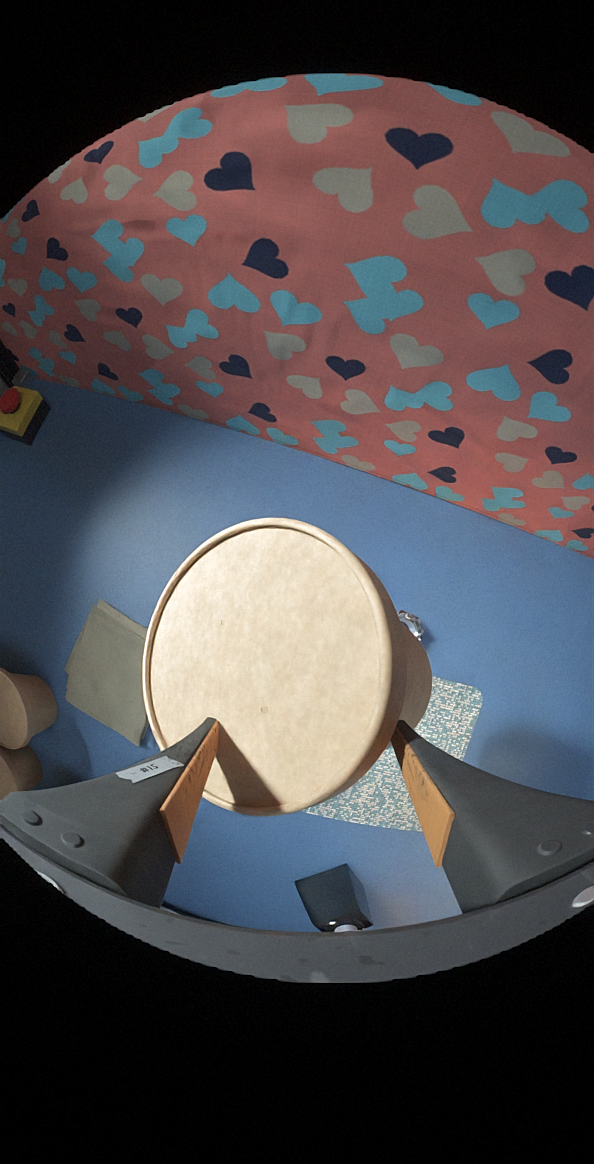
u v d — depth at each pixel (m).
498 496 0.491
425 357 0.308
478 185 0.147
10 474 0.459
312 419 0.454
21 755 0.324
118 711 0.405
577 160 0.086
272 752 0.107
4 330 0.368
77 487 0.475
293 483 0.523
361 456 0.505
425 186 0.160
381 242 0.212
